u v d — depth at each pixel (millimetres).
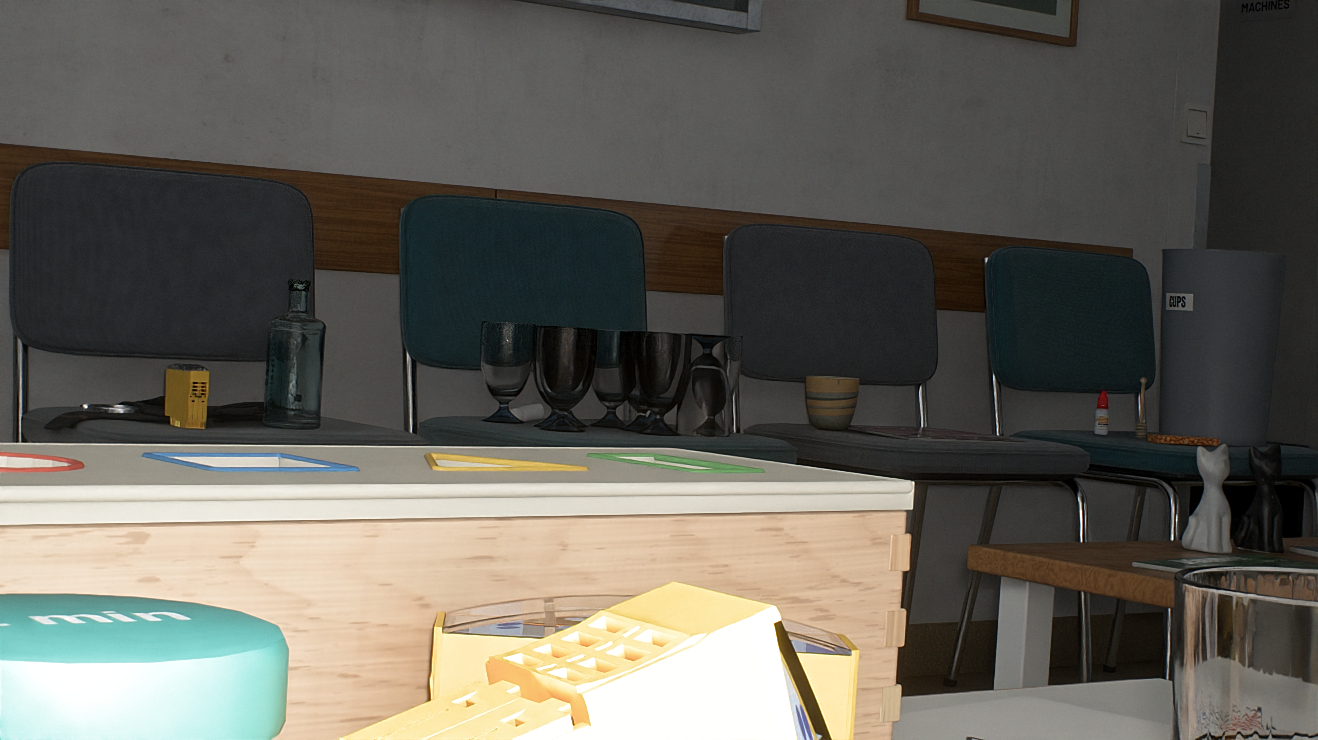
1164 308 3881
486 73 3491
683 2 3625
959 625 3983
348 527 504
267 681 231
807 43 3864
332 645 503
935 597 4117
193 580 479
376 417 3413
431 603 519
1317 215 5586
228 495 482
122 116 3146
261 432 2678
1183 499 4500
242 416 2845
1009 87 4152
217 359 3081
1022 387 3966
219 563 483
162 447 583
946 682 3995
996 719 805
